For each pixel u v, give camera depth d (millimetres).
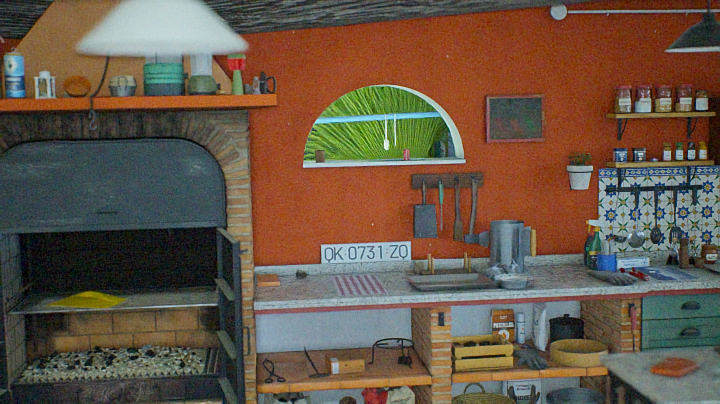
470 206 5074
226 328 4242
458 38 4971
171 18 1721
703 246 5064
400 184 5017
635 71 5104
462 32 4970
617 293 4513
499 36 4996
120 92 4109
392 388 4914
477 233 5095
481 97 5019
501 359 4597
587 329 5097
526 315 5167
